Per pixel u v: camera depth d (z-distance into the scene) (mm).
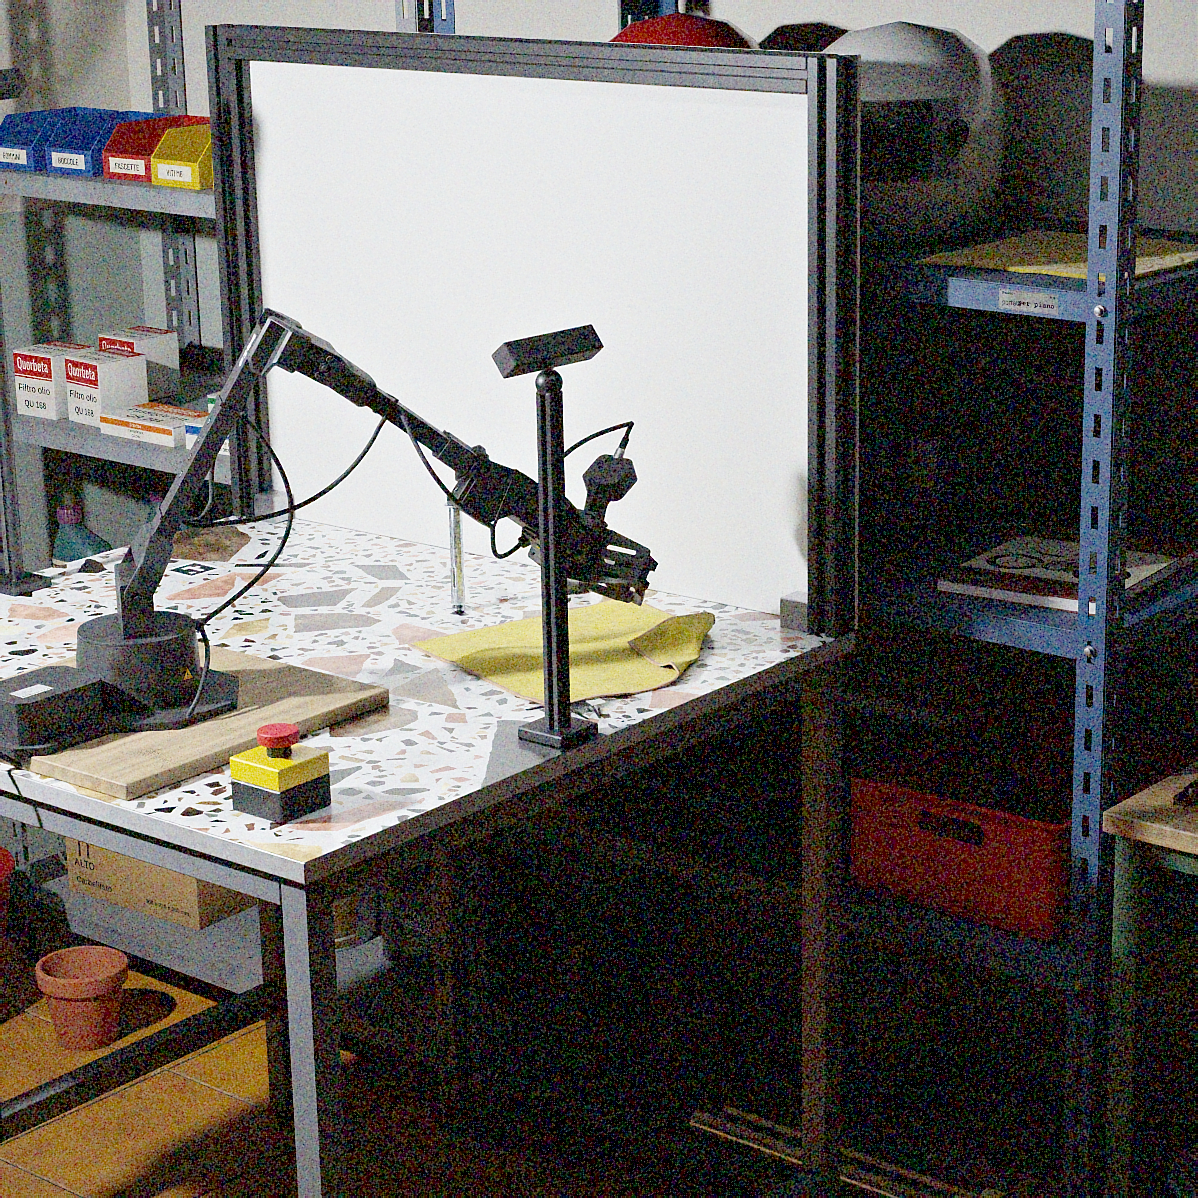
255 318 3702
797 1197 3331
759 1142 3612
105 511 4717
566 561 2826
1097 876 3160
